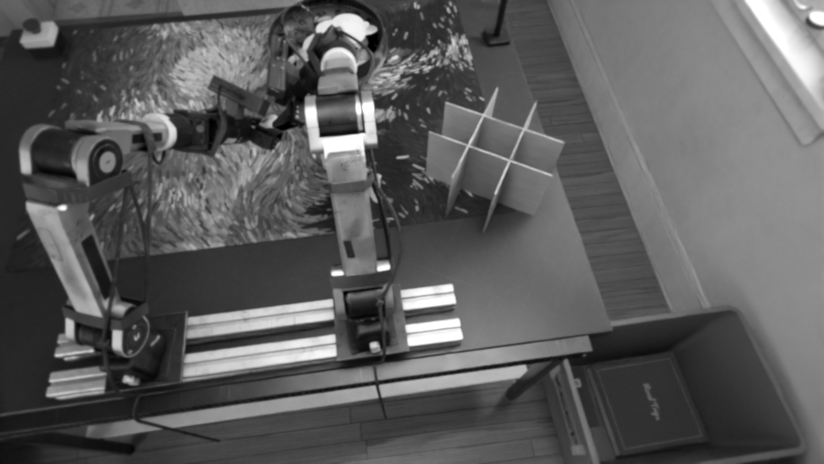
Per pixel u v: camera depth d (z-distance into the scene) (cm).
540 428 161.8
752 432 140.0
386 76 122.4
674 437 155.4
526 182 94.3
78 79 122.0
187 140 79.3
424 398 166.4
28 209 58.5
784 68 118.4
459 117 100.0
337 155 62.8
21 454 158.7
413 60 125.0
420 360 88.8
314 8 125.8
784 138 127.4
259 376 87.3
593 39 224.3
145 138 69.3
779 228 131.8
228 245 99.6
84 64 124.5
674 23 166.3
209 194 105.5
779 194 130.7
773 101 129.6
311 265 97.7
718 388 151.2
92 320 69.4
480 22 132.4
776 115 129.1
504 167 93.4
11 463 157.5
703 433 155.9
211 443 159.9
